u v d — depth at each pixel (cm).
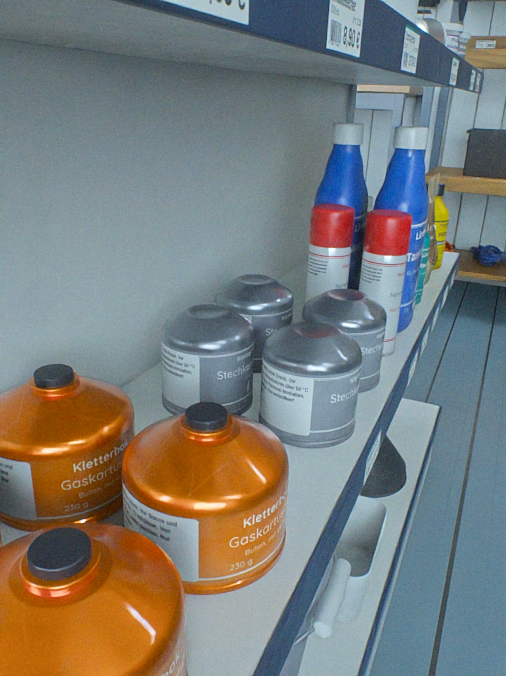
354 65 52.9
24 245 44.5
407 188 70.0
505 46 241.4
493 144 223.9
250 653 32.0
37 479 38.4
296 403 49.6
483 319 232.4
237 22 18.2
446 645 92.0
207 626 33.5
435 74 55.5
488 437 150.0
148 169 57.6
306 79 92.6
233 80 70.3
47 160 45.0
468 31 247.4
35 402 39.8
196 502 33.3
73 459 38.5
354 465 48.8
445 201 273.9
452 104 259.1
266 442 37.8
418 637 93.2
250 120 76.7
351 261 76.7
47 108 44.1
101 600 24.7
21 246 44.2
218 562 34.8
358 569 85.1
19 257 44.2
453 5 242.5
